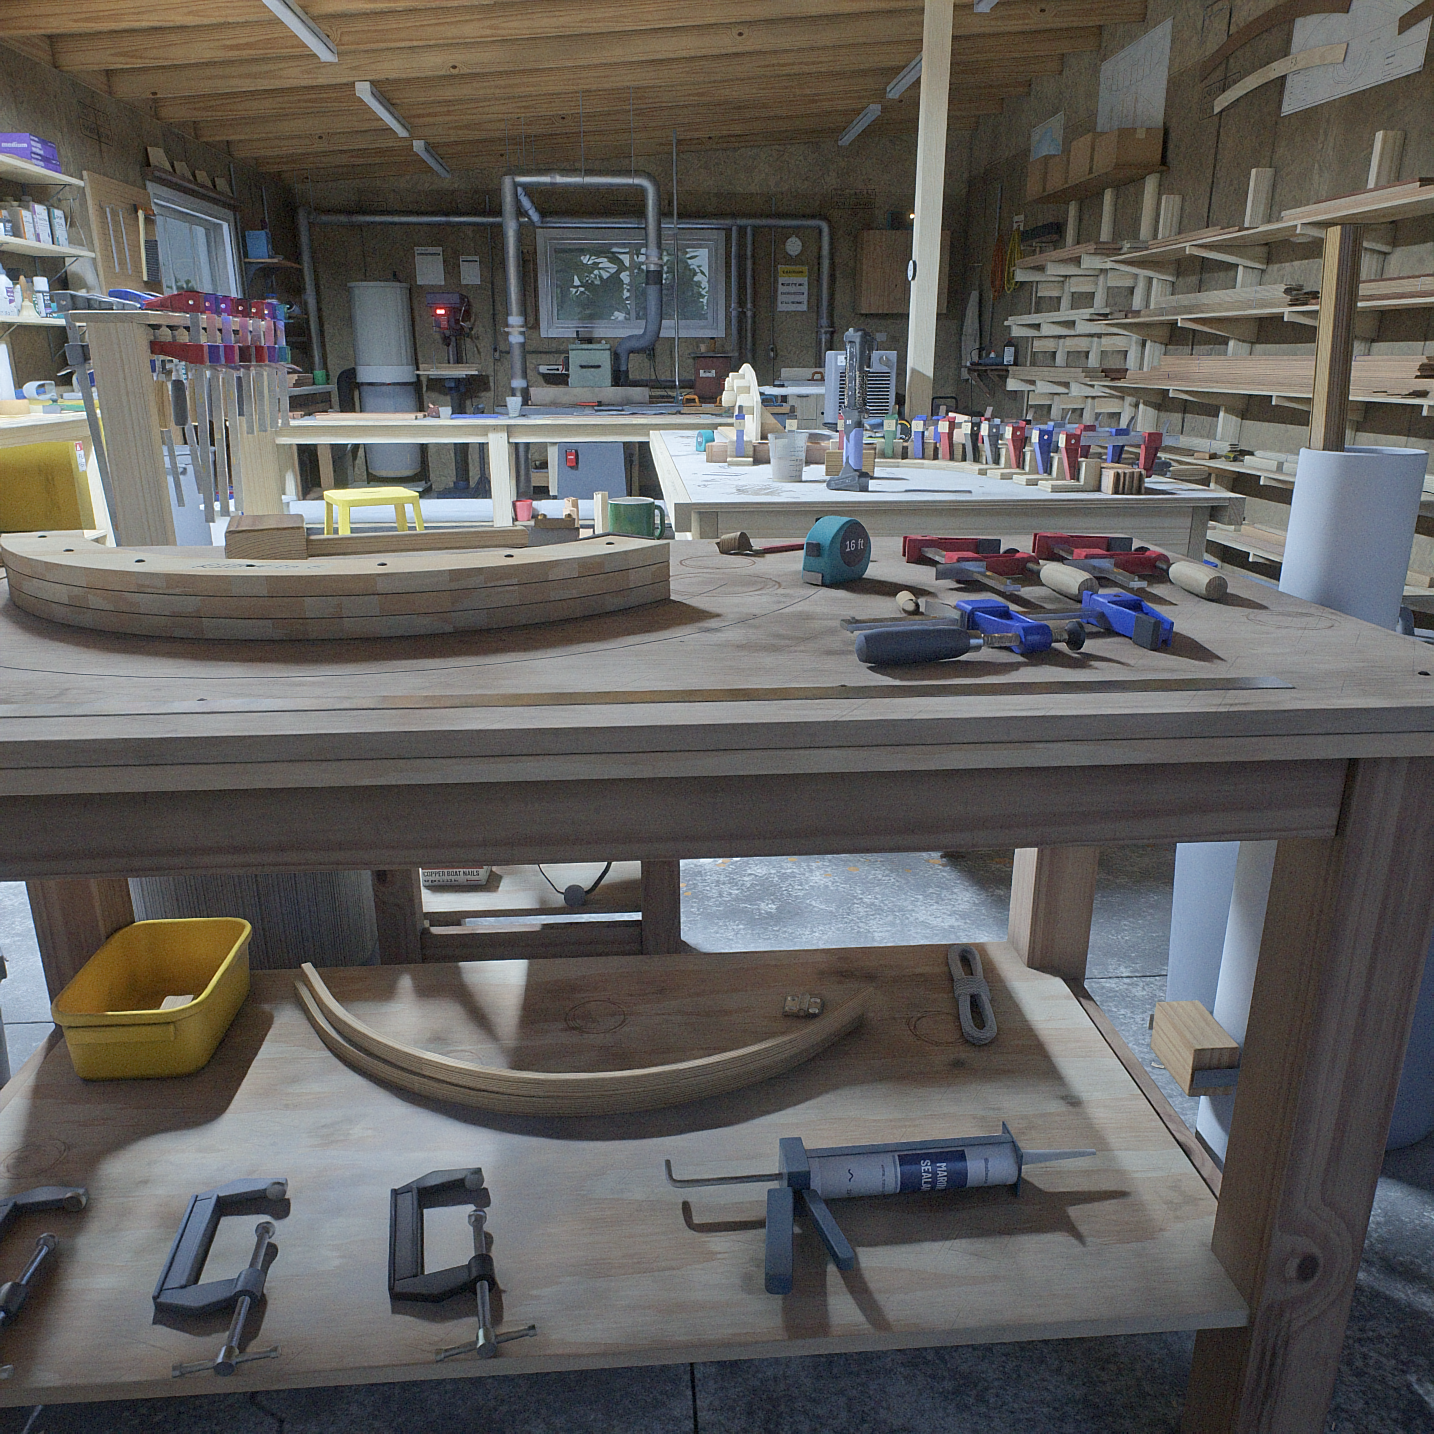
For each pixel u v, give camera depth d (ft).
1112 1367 4.238
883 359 14.585
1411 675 2.852
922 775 2.773
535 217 28.064
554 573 3.397
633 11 17.609
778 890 8.021
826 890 8.020
